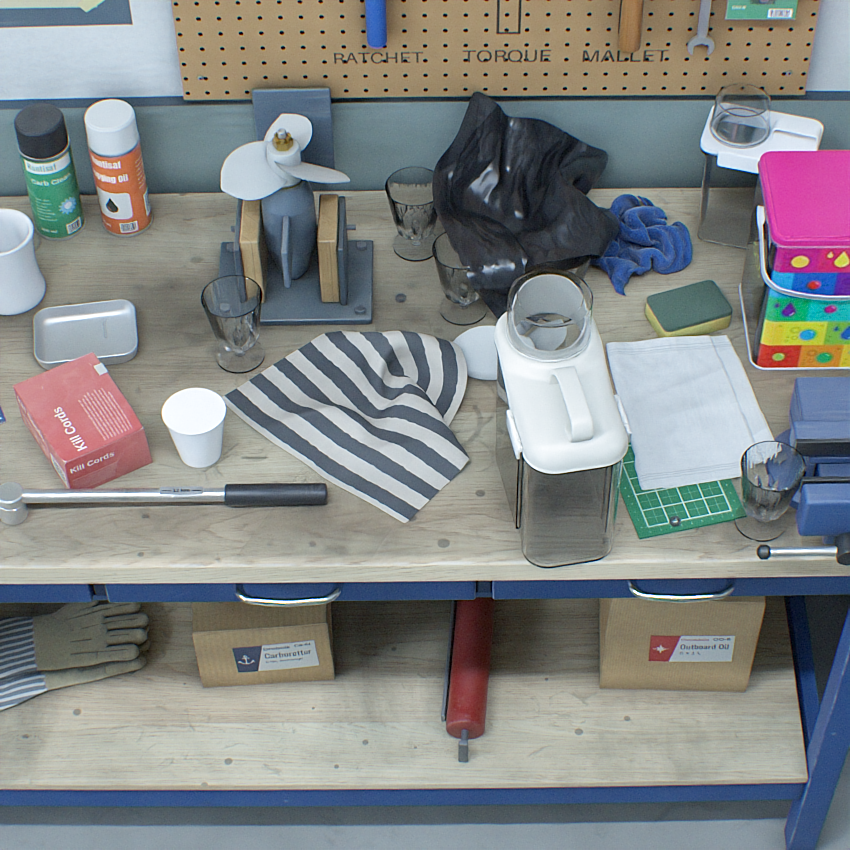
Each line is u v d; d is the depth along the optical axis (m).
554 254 2.491
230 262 2.639
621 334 2.564
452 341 2.559
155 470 2.428
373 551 2.345
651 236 2.652
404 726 2.940
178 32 2.509
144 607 3.083
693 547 2.343
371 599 2.489
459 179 2.600
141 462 2.423
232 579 2.355
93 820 3.114
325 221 2.520
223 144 2.693
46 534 2.366
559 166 2.671
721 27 2.505
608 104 2.639
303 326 2.579
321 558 2.339
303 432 2.454
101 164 2.586
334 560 2.337
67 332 2.572
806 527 2.259
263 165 2.440
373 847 3.080
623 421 2.208
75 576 2.350
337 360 2.524
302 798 2.927
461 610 3.016
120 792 2.914
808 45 2.527
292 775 2.888
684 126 2.670
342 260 2.518
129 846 3.084
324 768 2.895
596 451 2.163
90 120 2.548
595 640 3.034
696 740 2.917
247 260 2.524
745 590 2.478
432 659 3.016
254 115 2.601
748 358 2.535
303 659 2.938
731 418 2.464
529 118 2.643
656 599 2.416
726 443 2.436
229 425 2.473
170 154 2.707
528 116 2.656
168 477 2.420
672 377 2.509
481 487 2.405
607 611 2.843
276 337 2.567
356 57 2.544
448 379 2.487
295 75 2.567
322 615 2.882
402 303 2.603
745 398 2.487
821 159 2.422
